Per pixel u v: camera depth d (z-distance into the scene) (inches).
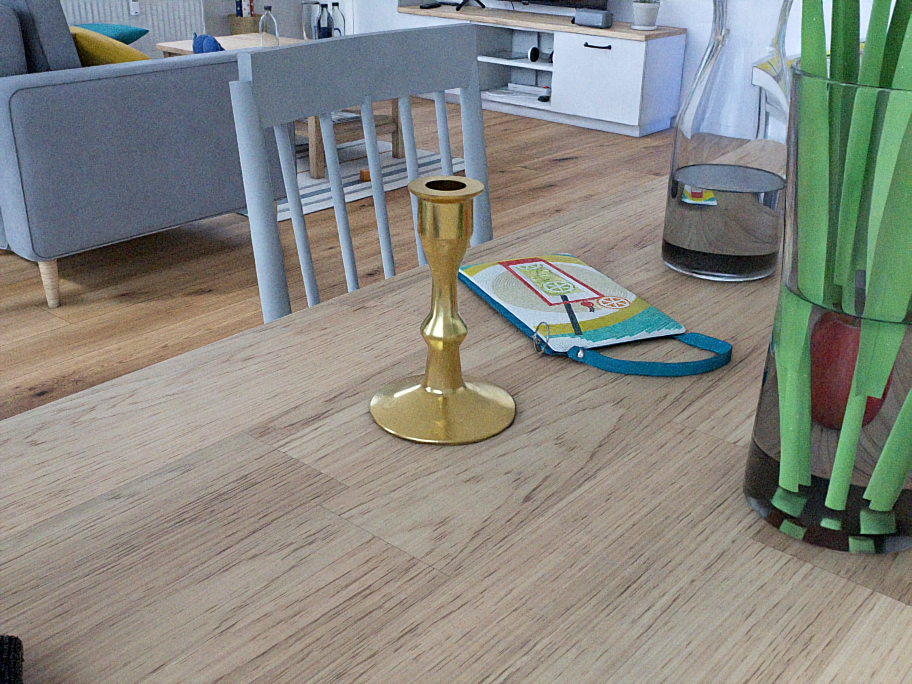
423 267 32.95
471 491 20.65
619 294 29.89
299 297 108.56
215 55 110.31
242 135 39.93
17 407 84.48
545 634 16.69
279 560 18.39
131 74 101.65
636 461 21.87
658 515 19.97
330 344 27.21
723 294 31.22
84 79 98.00
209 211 113.54
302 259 43.73
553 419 23.55
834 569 18.47
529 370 25.96
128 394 24.30
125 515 19.62
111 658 15.97
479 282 30.71
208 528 19.27
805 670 16.03
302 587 17.69
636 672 15.91
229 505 20.01
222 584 17.73
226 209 115.49
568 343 26.80
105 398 24.09
